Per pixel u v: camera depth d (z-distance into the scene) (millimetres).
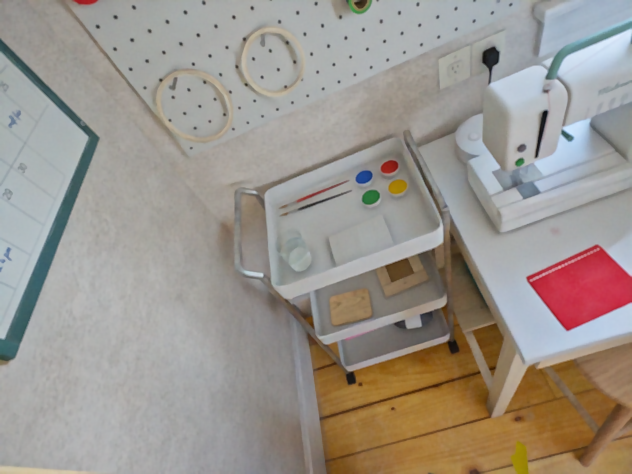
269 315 1274
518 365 738
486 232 775
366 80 841
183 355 729
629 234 673
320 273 774
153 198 800
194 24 670
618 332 595
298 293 821
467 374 1315
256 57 735
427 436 1251
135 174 762
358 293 1126
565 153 727
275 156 960
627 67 542
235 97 792
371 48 764
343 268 775
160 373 648
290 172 1012
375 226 846
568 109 575
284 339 1348
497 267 725
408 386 1361
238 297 1070
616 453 1065
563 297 650
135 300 644
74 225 565
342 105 880
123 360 576
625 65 542
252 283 1212
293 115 877
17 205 474
